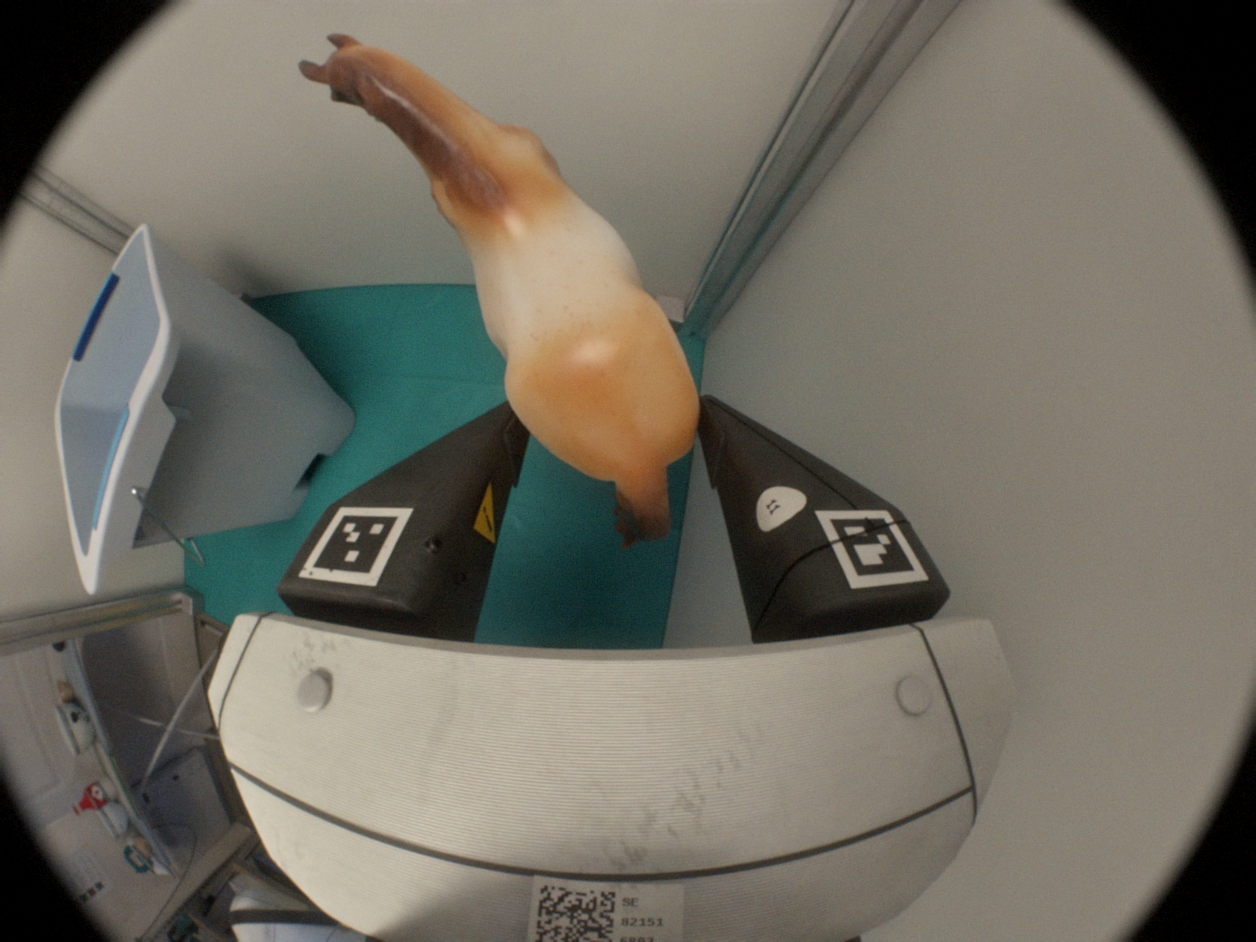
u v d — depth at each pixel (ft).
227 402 0.717
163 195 0.390
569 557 1.553
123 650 1.904
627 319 0.283
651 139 0.691
